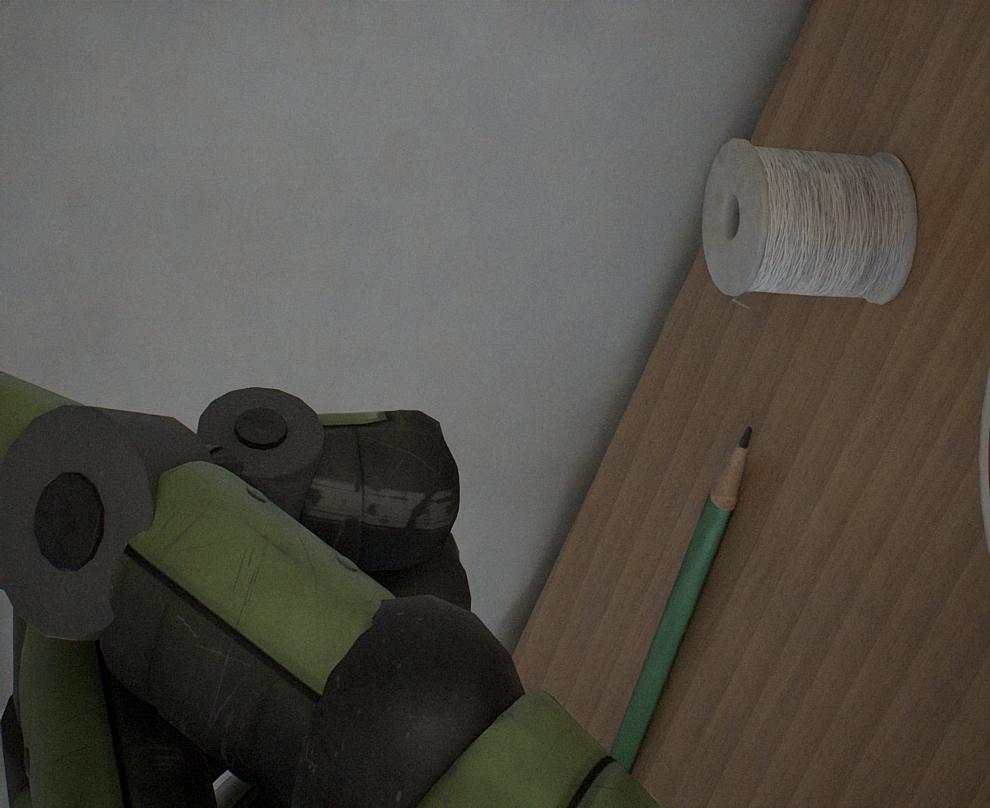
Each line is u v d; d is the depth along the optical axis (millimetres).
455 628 196
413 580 262
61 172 537
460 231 590
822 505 539
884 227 504
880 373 519
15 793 239
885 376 517
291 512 245
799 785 544
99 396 591
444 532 253
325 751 192
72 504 201
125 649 200
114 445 201
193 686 197
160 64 524
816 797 537
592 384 648
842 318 534
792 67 560
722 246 504
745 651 570
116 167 541
